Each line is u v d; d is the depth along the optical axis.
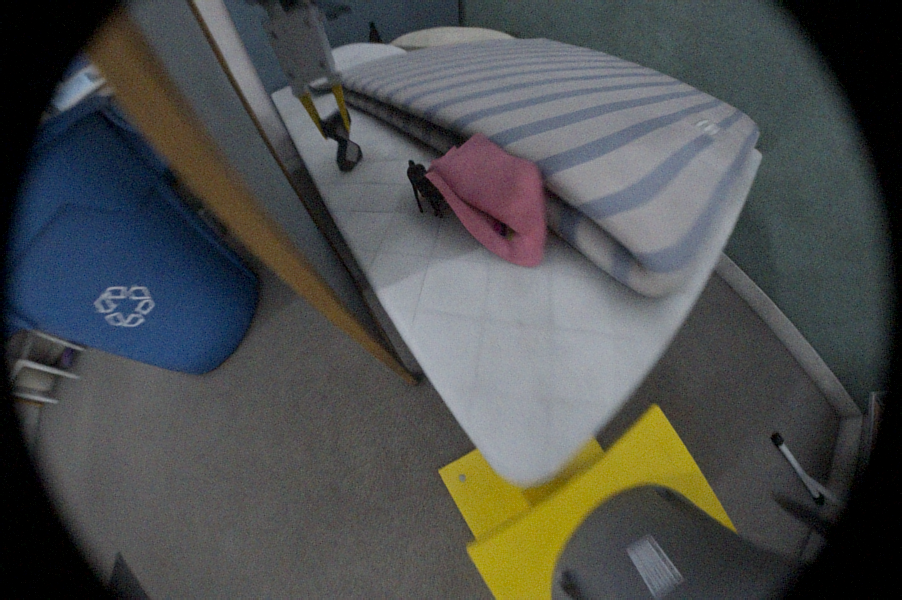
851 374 0.380
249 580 0.413
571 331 0.222
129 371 0.759
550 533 0.215
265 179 0.238
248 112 0.303
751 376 0.601
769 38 0.270
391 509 0.546
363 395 0.707
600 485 0.235
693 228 0.181
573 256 0.265
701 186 0.205
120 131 0.311
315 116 0.288
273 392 0.716
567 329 0.223
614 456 0.250
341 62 0.641
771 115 0.389
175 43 0.090
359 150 0.388
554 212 0.251
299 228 0.313
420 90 0.349
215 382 0.735
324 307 0.240
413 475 0.591
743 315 0.722
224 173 0.103
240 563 0.436
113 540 0.377
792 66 0.264
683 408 0.599
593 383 0.197
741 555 0.081
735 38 0.345
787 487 0.386
